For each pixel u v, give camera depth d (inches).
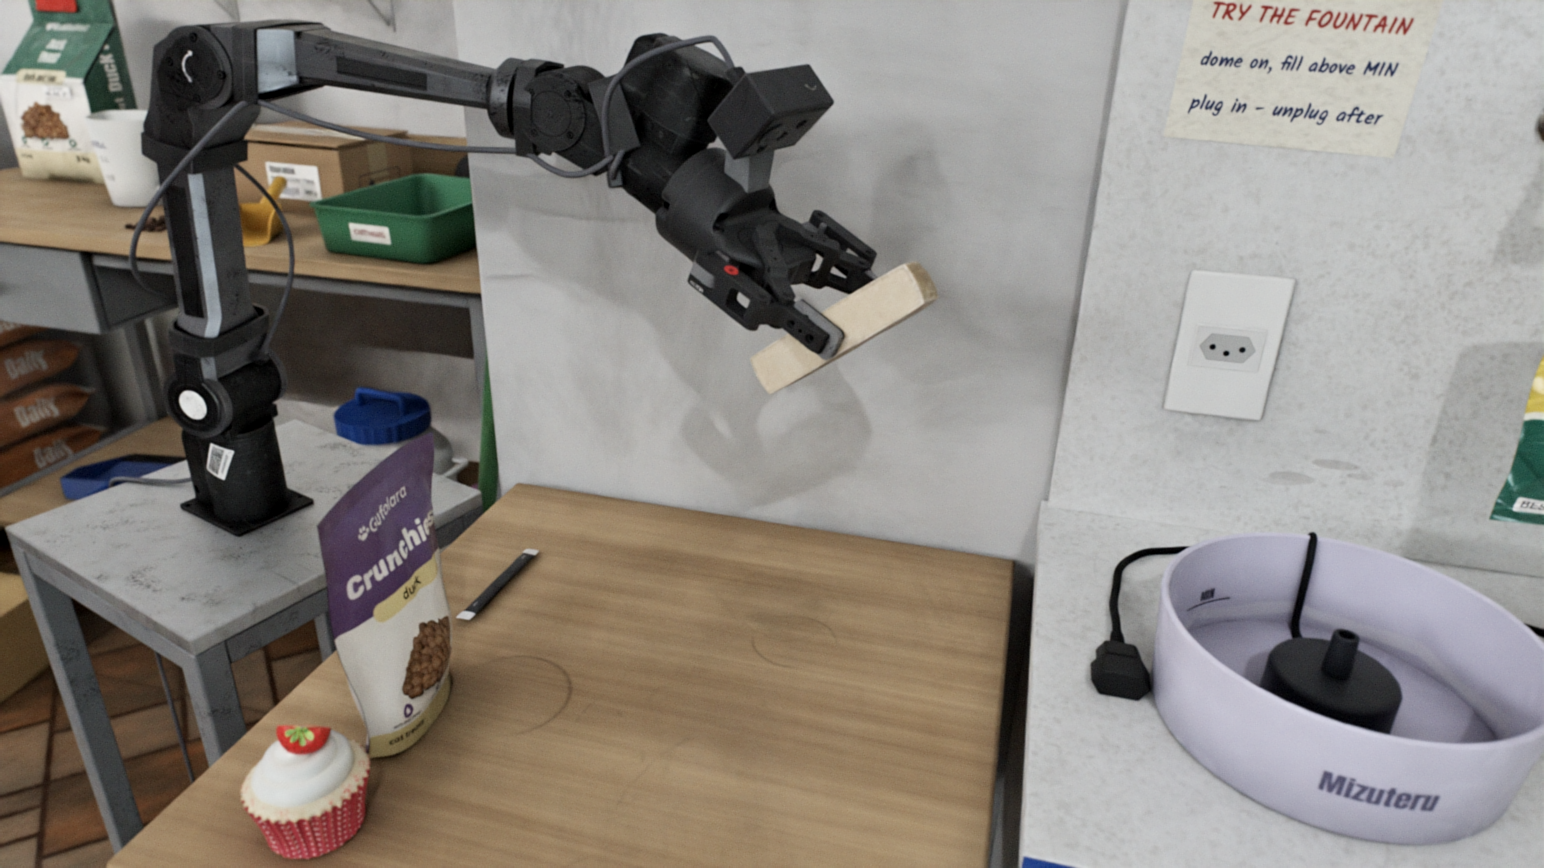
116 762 40.57
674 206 26.63
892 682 29.11
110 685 75.83
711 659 29.89
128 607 32.01
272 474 36.46
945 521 36.16
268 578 33.30
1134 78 28.11
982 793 25.26
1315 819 21.13
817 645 30.62
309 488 38.98
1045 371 33.00
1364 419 30.10
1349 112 27.03
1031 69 29.51
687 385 36.75
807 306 24.91
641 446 38.33
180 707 73.79
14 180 78.03
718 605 32.42
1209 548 26.38
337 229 59.83
